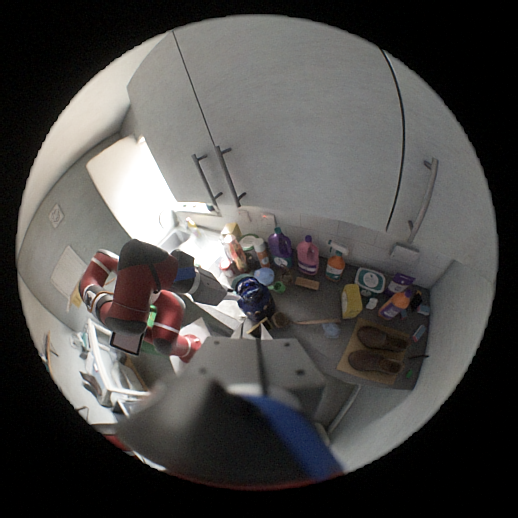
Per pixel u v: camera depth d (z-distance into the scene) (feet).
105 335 4.013
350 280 2.347
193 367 0.285
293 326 2.118
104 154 2.129
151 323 3.579
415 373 0.770
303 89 0.423
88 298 0.674
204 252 3.834
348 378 1.315
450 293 0.822
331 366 1.533
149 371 4.130
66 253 2.349
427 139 0.209
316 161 0.753
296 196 1.033
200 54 0.268
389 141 0.400
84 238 3.110
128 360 3.878
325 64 0.225
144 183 3.784
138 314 0.658
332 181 0.794
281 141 0.760
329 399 2.653
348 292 1.854
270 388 0.219
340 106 0.415
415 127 0.221
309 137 0.656
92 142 1.775
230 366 0.318
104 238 3.963
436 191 0.351
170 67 0.350
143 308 0.708
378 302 1.905
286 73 0.365
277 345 0.458
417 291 1.585
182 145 1.136
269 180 1.046
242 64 0.362
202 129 0.909
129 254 0.692
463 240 0.280
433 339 0.852
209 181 1.381
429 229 0.518
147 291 0.755
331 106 0.441
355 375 1.299
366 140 0.484
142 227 4.216
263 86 0.485
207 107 0.719
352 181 0.715
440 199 0.351
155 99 0.695
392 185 0.561
